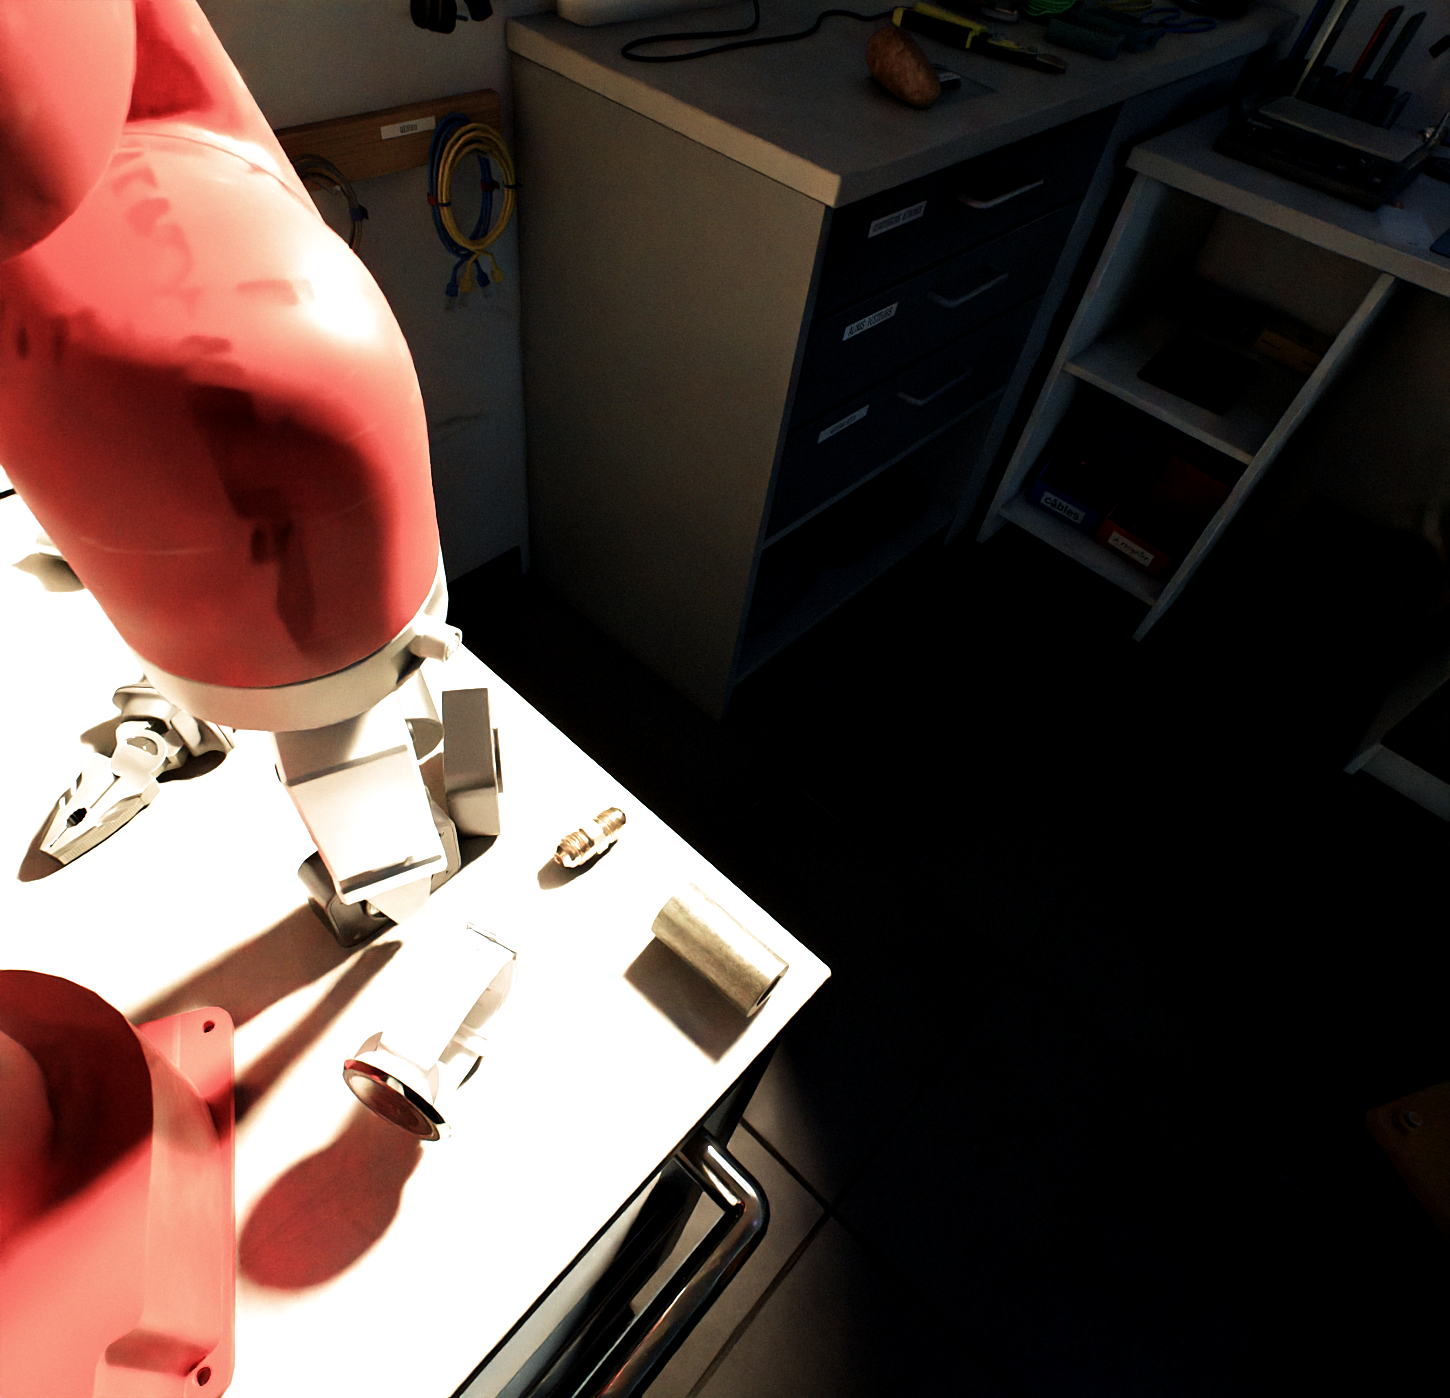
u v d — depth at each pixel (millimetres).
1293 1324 1109
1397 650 1939
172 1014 363
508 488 1579
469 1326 311
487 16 1002
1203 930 1442
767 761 1547
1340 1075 1317
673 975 399
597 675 1620
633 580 1530
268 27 908
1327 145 1341
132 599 177
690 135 984
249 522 166
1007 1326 1069
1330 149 1338
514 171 1213
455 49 1058
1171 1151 1219
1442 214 1335
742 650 1566
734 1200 401
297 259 161
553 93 1088
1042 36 1318
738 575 1333
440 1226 328
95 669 463
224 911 392
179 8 175
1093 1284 1108
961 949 1370
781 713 1617
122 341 145
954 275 1232
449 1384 301
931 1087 1234
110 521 158
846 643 1746
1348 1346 1102
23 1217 248
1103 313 1657
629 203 1098
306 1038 363
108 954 374
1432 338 1706
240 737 448
